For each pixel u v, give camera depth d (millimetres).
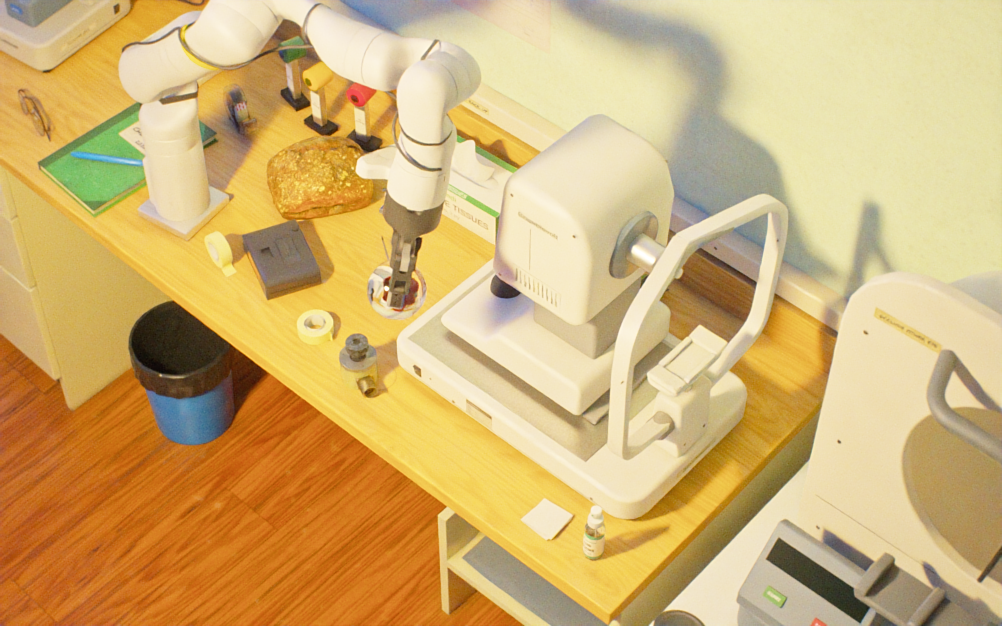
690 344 2285
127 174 2796
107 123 2883
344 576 3192
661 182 2237
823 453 2103
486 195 2703
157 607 3138
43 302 3214
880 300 1872
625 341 2044
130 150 2836
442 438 2450
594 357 2368
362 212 2762
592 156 2213
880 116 2213
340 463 3373
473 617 3134
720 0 2298
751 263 2519
